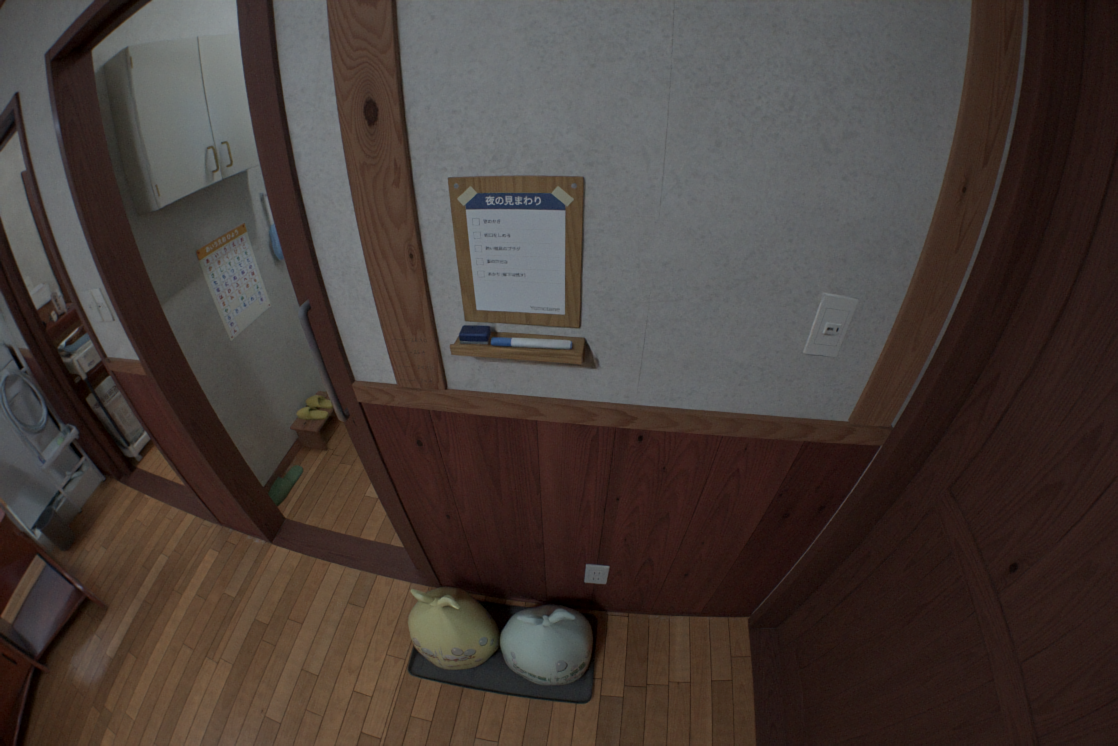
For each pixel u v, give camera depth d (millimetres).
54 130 469
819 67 399
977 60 301
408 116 520
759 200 536
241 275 1496
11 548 730
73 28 303
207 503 1486
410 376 819
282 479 1773
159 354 988
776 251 579
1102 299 278
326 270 700
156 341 971
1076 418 335
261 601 1348
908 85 375
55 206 616
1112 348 265
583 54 448
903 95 387
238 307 1508
